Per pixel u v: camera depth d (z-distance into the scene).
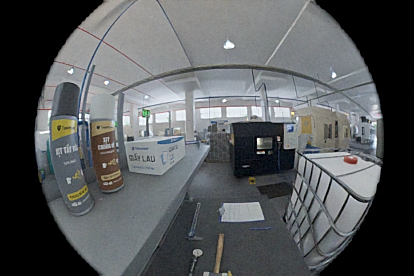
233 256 0.291
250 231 0.450
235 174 2.906
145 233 0.073
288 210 0.968
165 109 16.558
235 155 2.858
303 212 0.574
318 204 0.393
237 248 0.341
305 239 0.323
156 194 0.162
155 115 16.835
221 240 0.398
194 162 0.368
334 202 0.226
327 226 0.180
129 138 0.878
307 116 3.161
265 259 0.221
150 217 0.102
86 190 0.074
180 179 0.231
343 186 0.181
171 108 16.440
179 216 0.629
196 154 0.499
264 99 9.459
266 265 0.181
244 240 0.390
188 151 0.584
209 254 0.318
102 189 0.124
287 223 0.818
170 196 0.160
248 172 2.864
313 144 2.907
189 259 0.280
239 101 15.302
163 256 0.271
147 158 0.250
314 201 0.463
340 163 0.415
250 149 2.802
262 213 0.586
